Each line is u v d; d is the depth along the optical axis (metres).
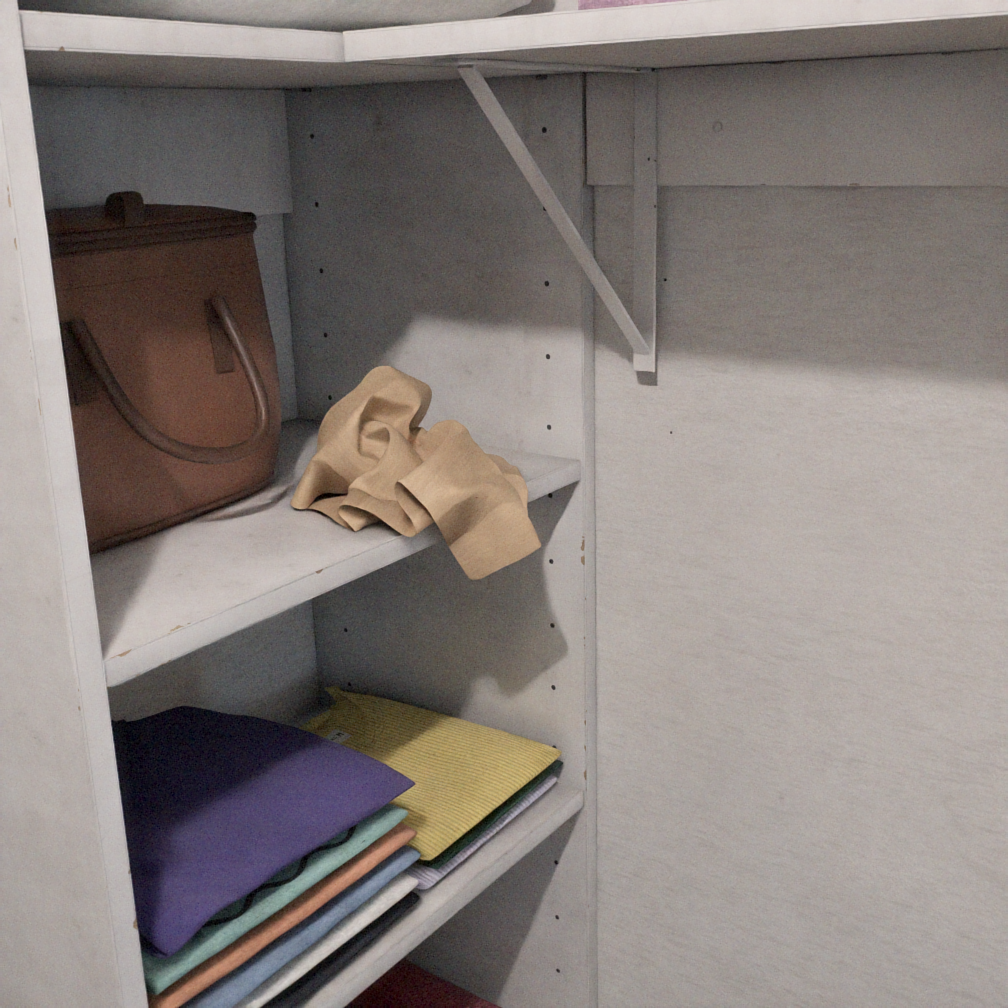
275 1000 0.883
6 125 0.596
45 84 0.963
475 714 1.245
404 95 1.104
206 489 0.946
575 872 1.219
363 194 1.161
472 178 1.084
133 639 0.724
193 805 0.918
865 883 1.054
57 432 0.644
